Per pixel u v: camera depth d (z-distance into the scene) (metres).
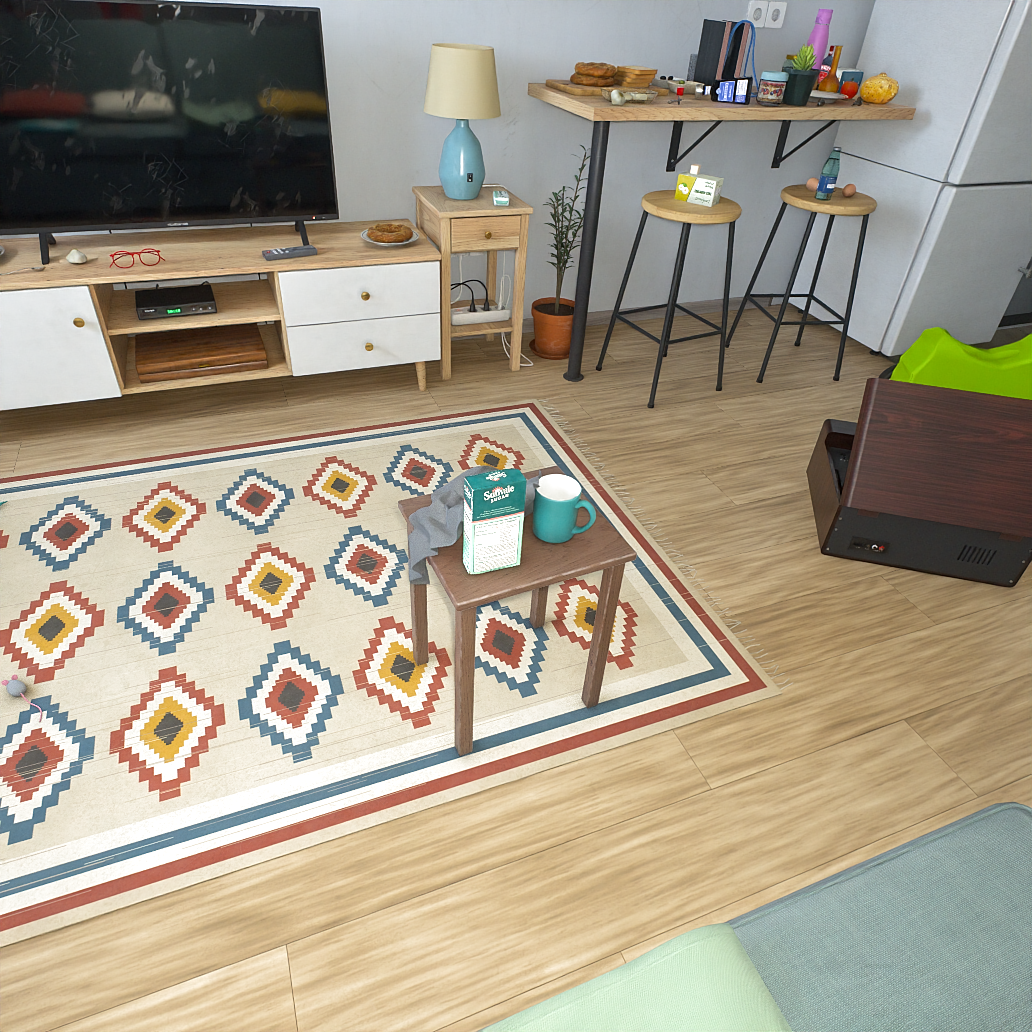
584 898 1.205
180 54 1.928
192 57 1.941
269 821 1.276
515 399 2.587
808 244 3.259
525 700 1.518
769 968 0.735
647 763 1.418
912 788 1.406
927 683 1.624
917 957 0.745
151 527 1.900
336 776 1.353
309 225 2.445
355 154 2.434
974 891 0.810
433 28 2.305
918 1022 0.696
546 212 2.803
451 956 1.123
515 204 2.428
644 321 3.241
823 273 3.209
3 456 2.130
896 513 1.792
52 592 1.692
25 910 1.137
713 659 1.639
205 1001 1.057
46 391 2.077
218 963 1.097
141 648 1.572
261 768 1.358
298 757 1.380
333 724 1.444
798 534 2.040
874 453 1.785
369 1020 1.049
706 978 0.674
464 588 1.157
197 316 2.180
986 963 0.745
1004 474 1.743
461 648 1.212
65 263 2.033
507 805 1.331
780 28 2.720
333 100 2.319
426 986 1.088
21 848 1.214
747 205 3.120
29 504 1.949
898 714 1.549
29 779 1.314
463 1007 1.069
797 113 2.380
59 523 1.892
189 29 1.904
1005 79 2.381
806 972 0.732
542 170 2.701
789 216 3.235
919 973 0.731
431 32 2.309
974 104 2.471
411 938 1.141
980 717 1.555
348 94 2.324
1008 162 2.596
